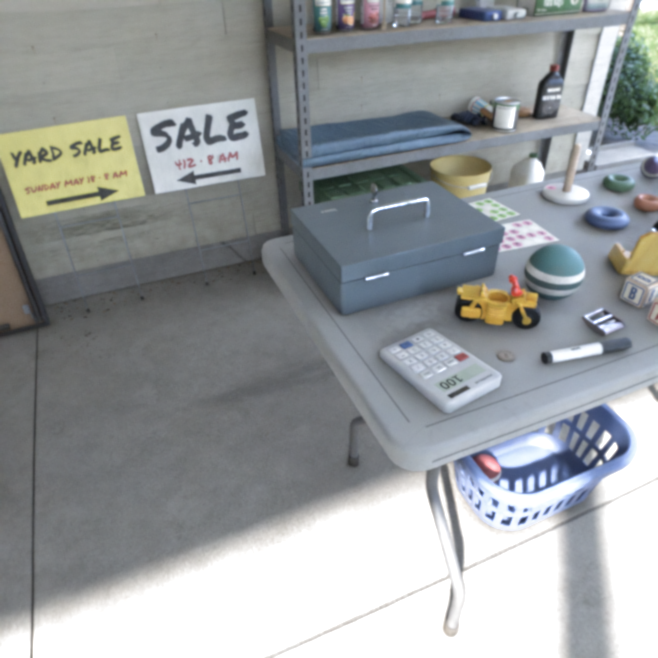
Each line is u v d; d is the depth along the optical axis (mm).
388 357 737
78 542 1353
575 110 2508
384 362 748
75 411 1728
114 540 1357
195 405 1737
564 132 2337
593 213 1061
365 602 1220
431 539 1342
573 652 1121
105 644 1154
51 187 1936
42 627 1183
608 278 911
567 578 1252
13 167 1861
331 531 1365
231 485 1484
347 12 1756
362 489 1463
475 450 661
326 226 888
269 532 1366
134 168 2019
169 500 1450
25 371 1892
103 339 2031
